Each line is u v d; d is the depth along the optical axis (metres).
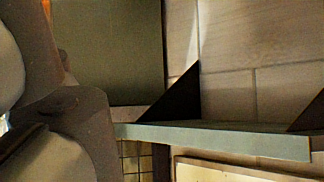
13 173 0.079
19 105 0.083
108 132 0.095
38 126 0.090
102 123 0.093
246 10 1.097
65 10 1.316
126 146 1.642
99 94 0.099
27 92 0.083
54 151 0.085
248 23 1.091
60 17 1.311
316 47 0.916
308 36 0.933
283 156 0.705
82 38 1.327
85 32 1.331
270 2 1.026
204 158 1.232
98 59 1.338
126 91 1.359
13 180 0.078
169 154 1.409
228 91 1.158
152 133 1.062
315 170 0.922
